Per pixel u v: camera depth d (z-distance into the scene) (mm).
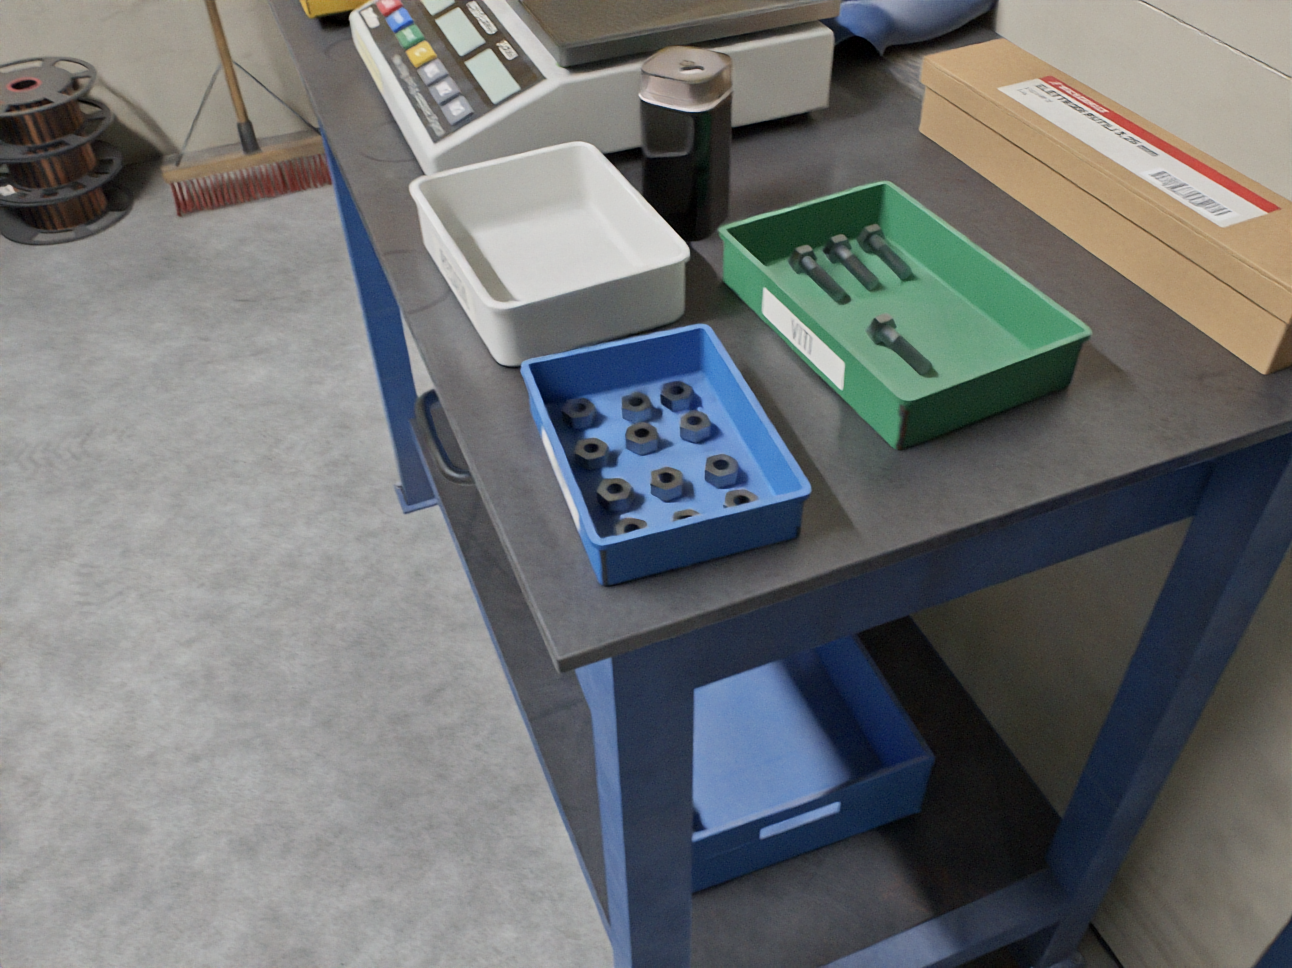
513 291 767
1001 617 1375
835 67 1022
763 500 570
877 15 993
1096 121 804
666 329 737
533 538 603
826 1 875
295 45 1081
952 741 1345
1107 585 1164
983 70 869
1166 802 1170
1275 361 686
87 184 2528
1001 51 893
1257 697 1006
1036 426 661
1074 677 1264
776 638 773
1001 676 1413
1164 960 1249
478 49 902
